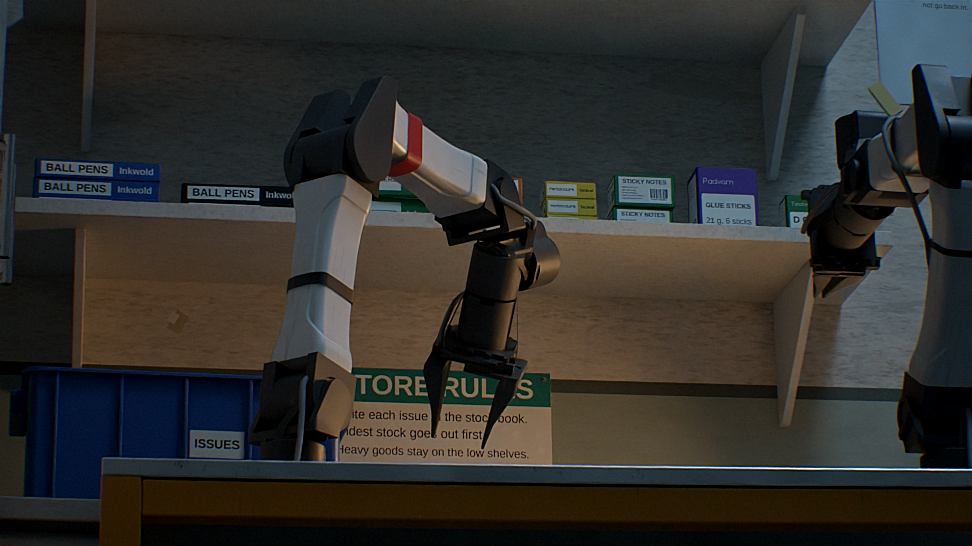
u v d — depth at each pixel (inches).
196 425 111.22
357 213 100.95
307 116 103.87
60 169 124.74
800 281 130.47
